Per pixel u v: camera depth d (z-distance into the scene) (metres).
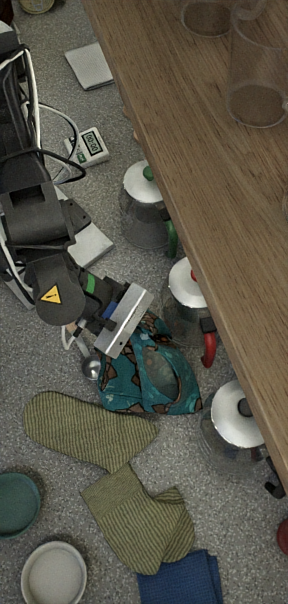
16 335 1.028
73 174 1.211
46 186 0.717
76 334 0.787
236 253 0.469
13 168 0.717
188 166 0.514
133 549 0.847
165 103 0.553
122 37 0.599
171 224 0.995
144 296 0.717
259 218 0.487
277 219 0.486
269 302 0.447
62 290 0.676
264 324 0.438
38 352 1.012
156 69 0.576
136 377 0.974
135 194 1.012
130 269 1.097
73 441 0.928
